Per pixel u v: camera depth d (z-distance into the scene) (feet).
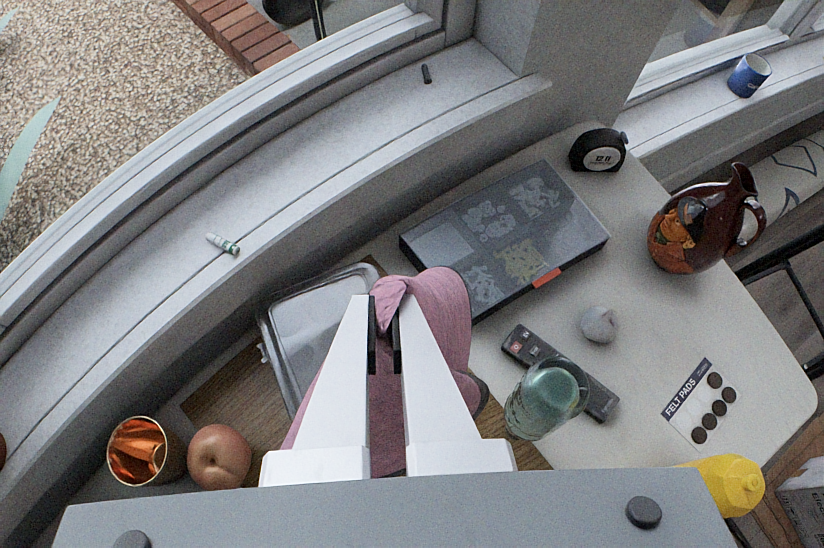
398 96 1.552
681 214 1.770
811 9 2.786
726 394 2.272
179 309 1.463
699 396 2.261
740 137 4.413
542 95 1.853
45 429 1.387
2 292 1.136
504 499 0.266
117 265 1.404
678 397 2.241
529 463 2.127
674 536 0.270
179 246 1.446
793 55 3.338
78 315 1.387
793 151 4.745
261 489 0.247
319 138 1.512
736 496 1.686
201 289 1.474
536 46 1.490
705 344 2.263
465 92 1.597
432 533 0.247
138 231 1.400
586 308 2.152
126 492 1.830
